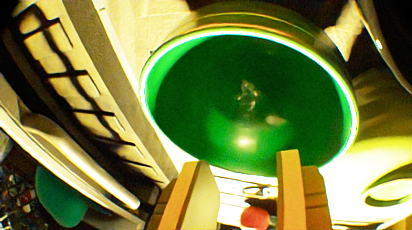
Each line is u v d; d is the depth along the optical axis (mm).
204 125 164
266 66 147
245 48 138
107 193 392
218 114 167
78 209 412
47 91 263
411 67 66
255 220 417
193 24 72
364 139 102
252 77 156
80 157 229
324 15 103
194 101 157
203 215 65
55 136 189
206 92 159
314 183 54
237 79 159
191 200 59
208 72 151
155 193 518
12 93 163
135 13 138
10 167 379
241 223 433
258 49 137
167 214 56
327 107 121
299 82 138
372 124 99
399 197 119
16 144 300
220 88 162
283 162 58
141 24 150
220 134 167
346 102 92
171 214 56
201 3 122
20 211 421
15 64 187
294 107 149
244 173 156
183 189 62
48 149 240
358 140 106
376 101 101
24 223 420
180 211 56
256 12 67
